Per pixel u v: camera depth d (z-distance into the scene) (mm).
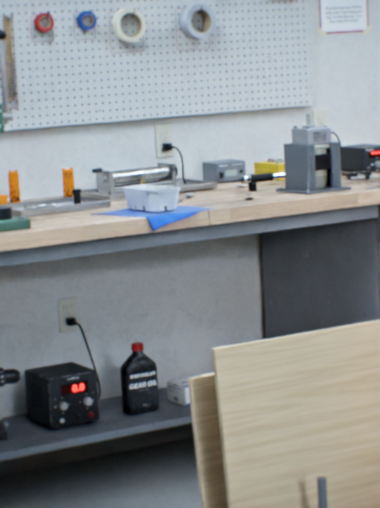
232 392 3080
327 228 5002
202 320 5307
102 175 4868
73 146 4987
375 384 3259
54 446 4571
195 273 5274
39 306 4982
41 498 4700
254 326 5421
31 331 4977
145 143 5122
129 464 5022
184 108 5156
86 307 5071
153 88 5088
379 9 5559
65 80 4920
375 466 3258
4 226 4111
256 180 4801
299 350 3161
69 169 4734
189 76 5153
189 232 4414
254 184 4799
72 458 5092
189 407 4910
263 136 5359
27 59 4845
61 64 4907
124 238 4307
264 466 3117
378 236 4775
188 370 5299
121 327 5146
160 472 4913
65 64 4915
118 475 4903
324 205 4581
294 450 3154
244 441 3093
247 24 5249
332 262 5000
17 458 4994
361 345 3241
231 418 3078
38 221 4309
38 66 4867
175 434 5293
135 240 4326
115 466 5007
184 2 5115
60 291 5016
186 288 5261
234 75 5243
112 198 4734
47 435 4654
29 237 4097
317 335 3184
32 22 4841
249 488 3099
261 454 3114
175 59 5119
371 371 3254
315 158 4671
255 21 5265
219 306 5337
